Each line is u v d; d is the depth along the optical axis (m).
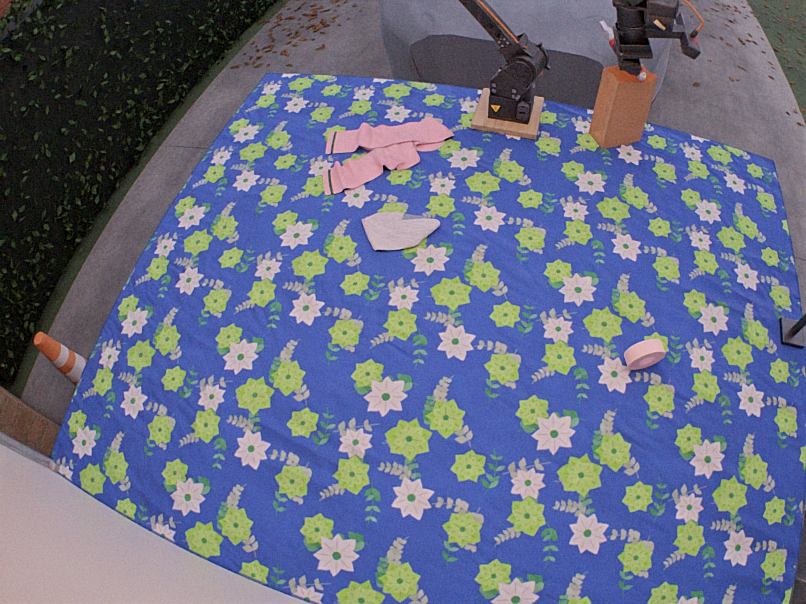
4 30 1.343
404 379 0.869
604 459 0.788
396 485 0.778
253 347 0.904
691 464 0.772
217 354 0.898
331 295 0.956
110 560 0.369
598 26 1.844
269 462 0.797
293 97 1.272
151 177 2.432
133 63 2.170
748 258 0.979
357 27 3.074
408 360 0.887
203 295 0.964
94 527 0.483
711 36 3.098
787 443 0.772
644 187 1.078
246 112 1.253
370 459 0.800
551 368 0.872
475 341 0.902
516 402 0.844
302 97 1.269
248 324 0.929
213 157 1.168
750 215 1.040
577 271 0.969
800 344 0.858
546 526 0.737
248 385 0.867
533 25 1.899
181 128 2.628
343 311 0.938
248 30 3.188
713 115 2.584
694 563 0.683
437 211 1.049
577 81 2.033
